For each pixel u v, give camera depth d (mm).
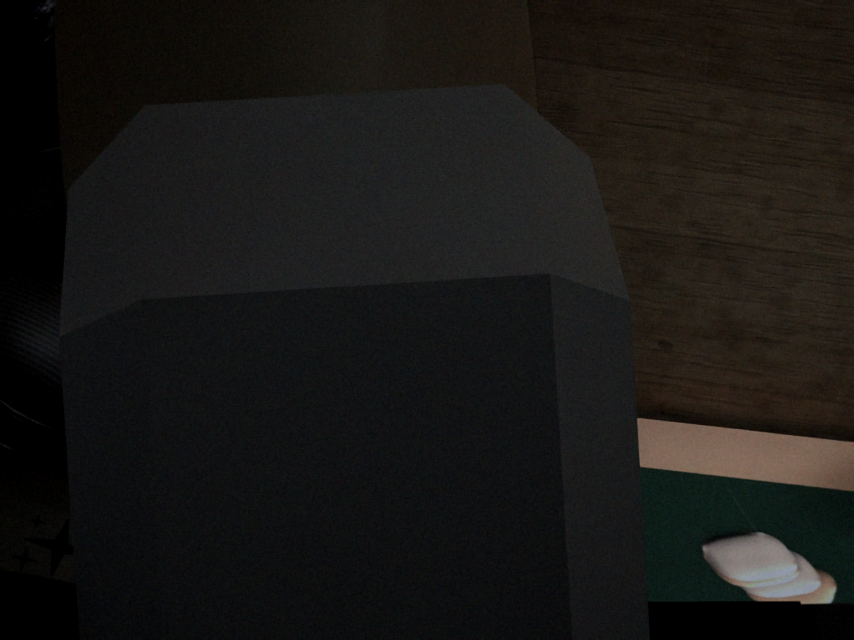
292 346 109
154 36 191
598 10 524
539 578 110
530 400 110
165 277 110
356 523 110
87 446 111
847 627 131
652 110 539
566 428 110
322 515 109
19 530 595
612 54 531
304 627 110
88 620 112
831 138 538
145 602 110
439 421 110
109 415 110
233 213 115
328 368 109
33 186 565
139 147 121
